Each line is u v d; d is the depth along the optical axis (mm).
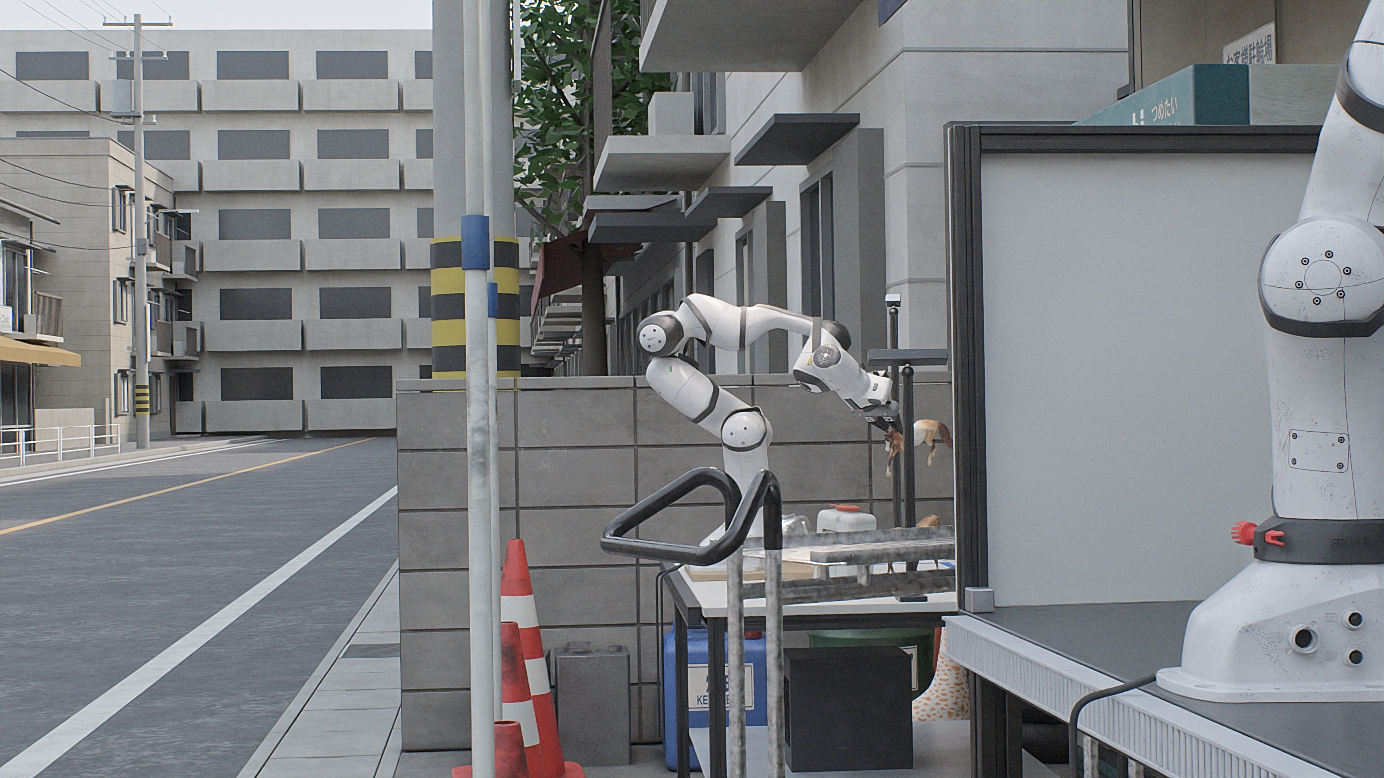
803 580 3049
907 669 4742
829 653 4816
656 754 6229
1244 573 1588
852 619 4063
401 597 6356
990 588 2168
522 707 3922
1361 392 1524
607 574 6421
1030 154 2233
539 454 6405
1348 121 1547
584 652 6154
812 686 4727
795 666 4725
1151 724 1491
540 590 6399
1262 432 2261
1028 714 5951
